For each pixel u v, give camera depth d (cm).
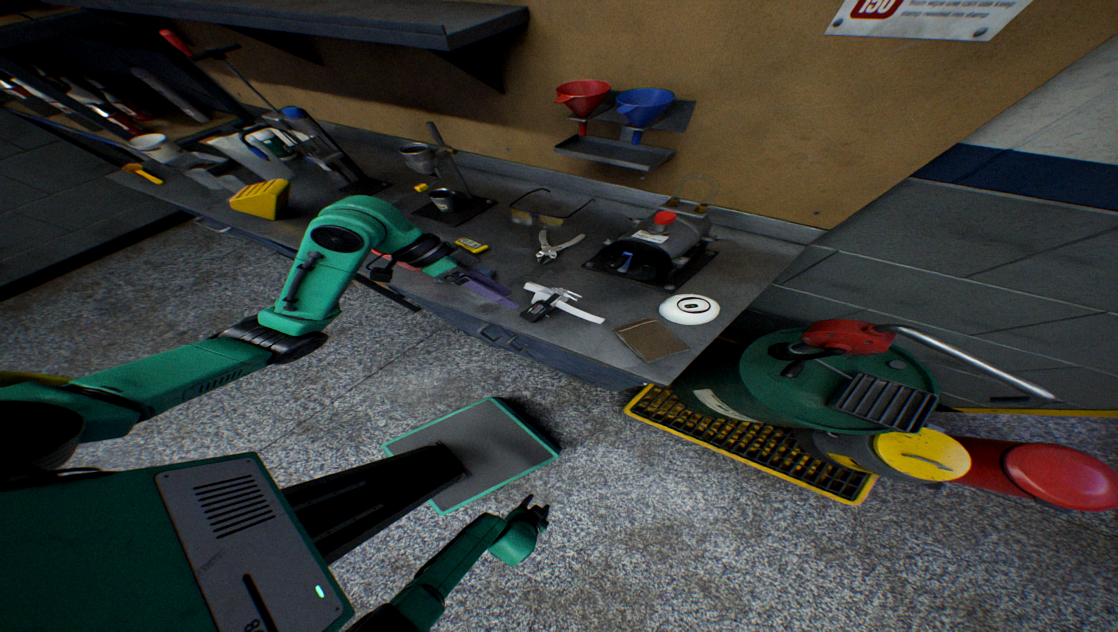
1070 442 117.5
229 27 60.1
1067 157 39.3
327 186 87.9
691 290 62.4
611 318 60.1
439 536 113.5
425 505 118.9
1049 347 70.6
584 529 112.1
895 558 103.1
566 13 43.9
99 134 116.5
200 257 198.0
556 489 119.1
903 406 63.8
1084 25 28.7
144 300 181.7
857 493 103.4
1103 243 46.8
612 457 123.9
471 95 64.3
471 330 115.5
